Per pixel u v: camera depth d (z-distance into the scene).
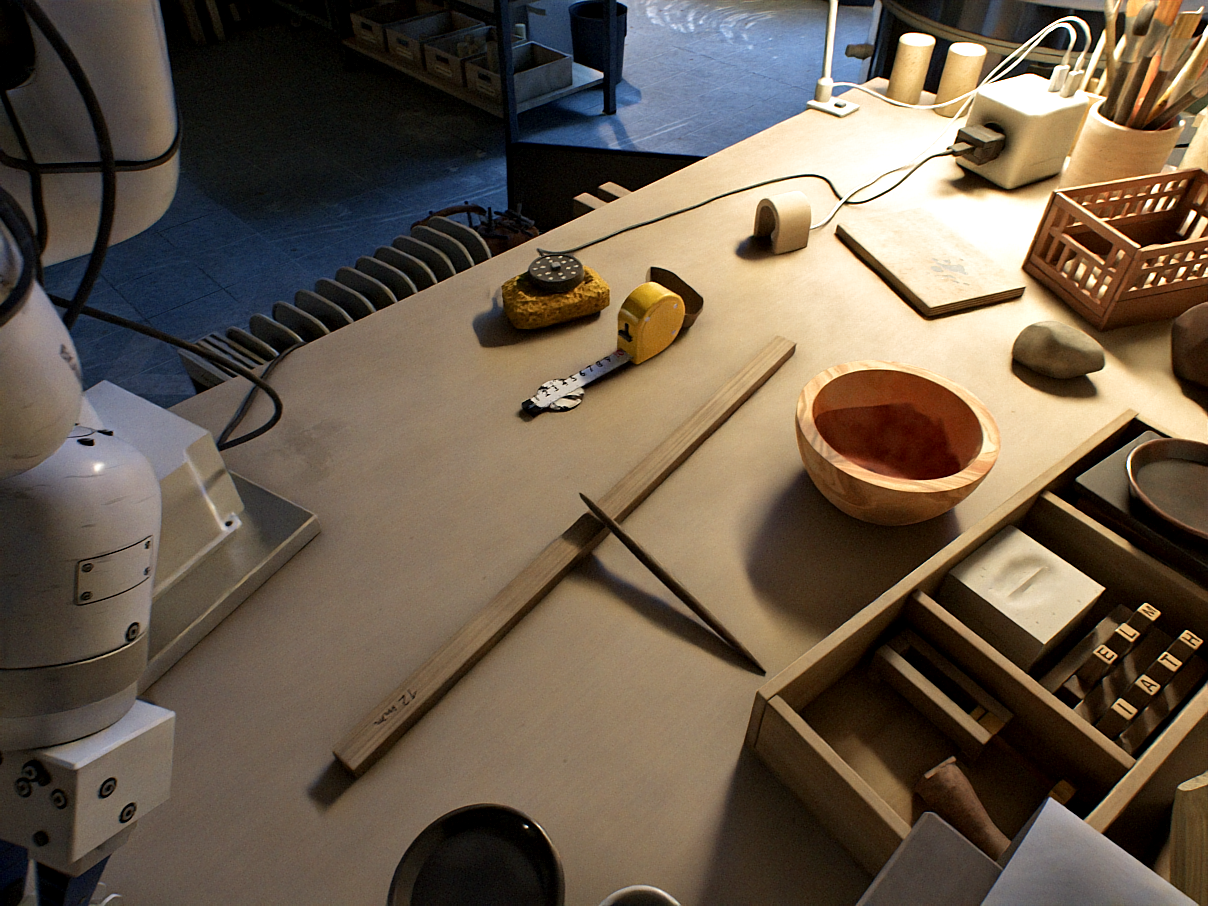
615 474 0.636
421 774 0.466
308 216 2.640
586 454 0.652
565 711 0.493
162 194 0.421
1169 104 0.830
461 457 0.649
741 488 0.626
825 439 0.634
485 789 0.460
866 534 0.593
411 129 3.122
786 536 0.592
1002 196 0.962
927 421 0.633
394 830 0.444
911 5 1.678
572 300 0.758
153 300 2.296
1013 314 0.791
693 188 0.976
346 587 0.558
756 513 0.607
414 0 3.544
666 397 0.702
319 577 0.564
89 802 0.332
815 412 0.618
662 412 0.688
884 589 0.558
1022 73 1.566
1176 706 0.492
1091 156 0.875
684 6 4.205
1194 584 0.498
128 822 0.354
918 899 0.145
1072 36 0.903
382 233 2.565
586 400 0.699
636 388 0.710
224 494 0.564
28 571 0.309
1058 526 0.550
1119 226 0.846
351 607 0.547
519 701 0.498
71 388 0.282
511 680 0.508
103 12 0.312
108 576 0.329
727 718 0.490
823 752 0.415
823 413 0.630
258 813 0.450
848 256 0.867
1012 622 0.489
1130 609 0.533
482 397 0.701
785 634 0.533
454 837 0.385
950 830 0.154
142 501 0.343
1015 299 0.809
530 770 0.467
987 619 0.504
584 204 1.002
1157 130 0.853
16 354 0.256
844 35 3.891
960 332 0.770
